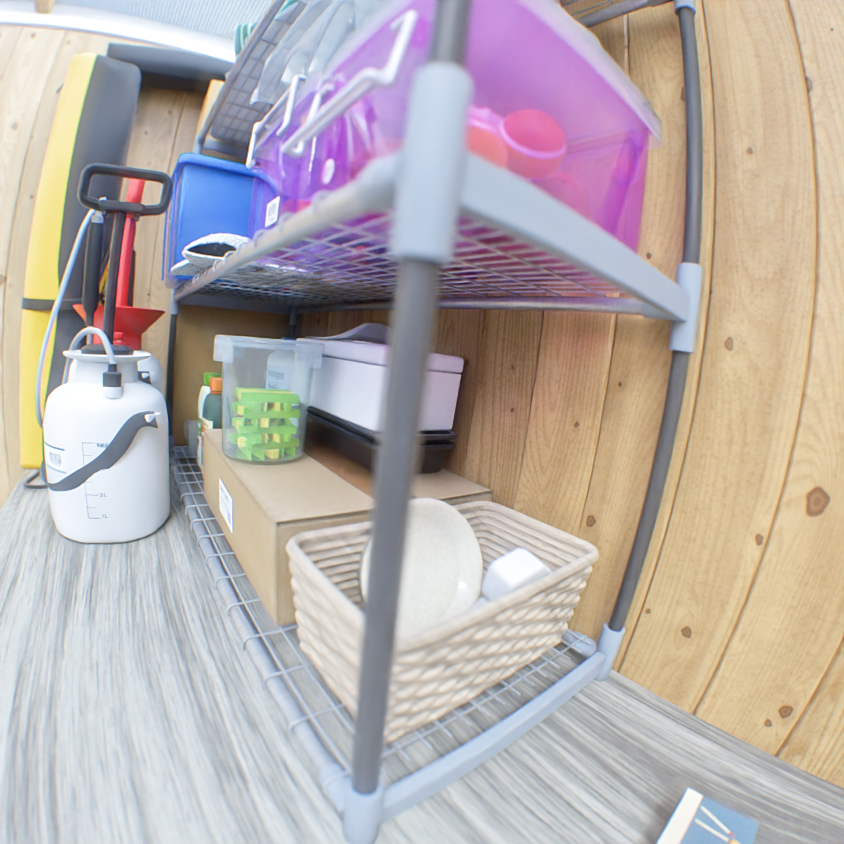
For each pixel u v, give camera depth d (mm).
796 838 162
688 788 224
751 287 305
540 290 454
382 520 164
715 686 317
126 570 470
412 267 147
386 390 158
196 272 587
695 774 255
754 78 263
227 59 867
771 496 296
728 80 284
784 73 239
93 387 499
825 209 242
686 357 335
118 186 726
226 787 228
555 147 242
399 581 171
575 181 285
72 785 182
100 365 507
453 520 425
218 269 424
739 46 265
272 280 585
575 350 459
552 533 417
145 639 360
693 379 354
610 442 427
